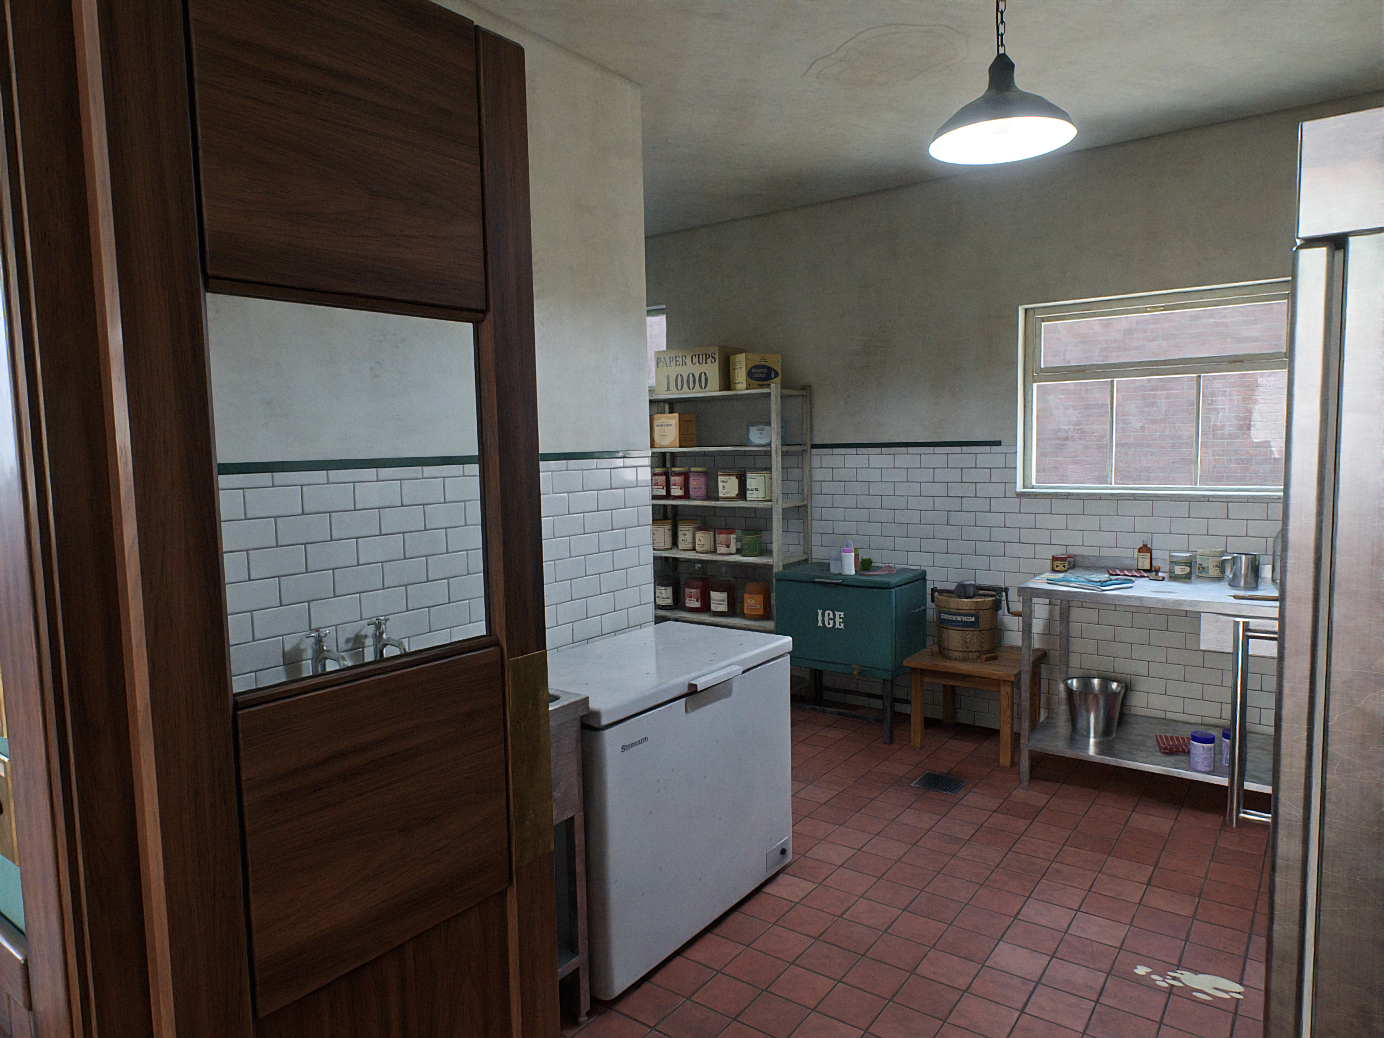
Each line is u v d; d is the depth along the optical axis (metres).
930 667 4.307
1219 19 2.913
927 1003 2.441
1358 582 1.291
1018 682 4.617
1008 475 4.557
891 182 4.691
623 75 3.253
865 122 3.792
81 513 0.795
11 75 0.746
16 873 0.928
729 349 5.229
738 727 2.882
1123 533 4.258
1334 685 1.318
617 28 2.884
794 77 3.304
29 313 0.764
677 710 2.610
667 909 2.605
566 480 3.104
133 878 0.841
